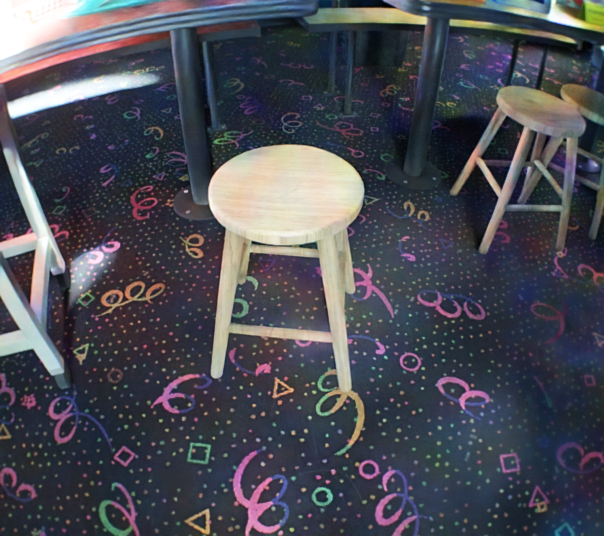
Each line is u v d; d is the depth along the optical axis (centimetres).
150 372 106.2
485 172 137.4
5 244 107.9
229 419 98.3
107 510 80.5
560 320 118.5
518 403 100.5
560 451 90.2
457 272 131.7
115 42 156.6
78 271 129.7
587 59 325.9
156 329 115.5
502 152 183.6
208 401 101.3
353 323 118.2
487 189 162.8
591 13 101.5
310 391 103.9
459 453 92.2
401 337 115.0
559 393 101.7
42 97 232.1
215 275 129.6
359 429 97.1
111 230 143.2
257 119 197.3
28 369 104.0
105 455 89.8
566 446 91.0
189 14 77.6
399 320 119.0
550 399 100.6
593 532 74.0
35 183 164.6
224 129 189.7
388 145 182.7
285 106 207.1
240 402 101.4
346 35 238.5
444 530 79.7
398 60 247.3
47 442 90.1
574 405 98.8
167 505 83.0
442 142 186.6
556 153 187.2
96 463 88.1
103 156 177.0
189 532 79.2
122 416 97.2
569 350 111.0
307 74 237.0
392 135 189.0
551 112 116.4
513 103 117.3
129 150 179.6
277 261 133.9
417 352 111.7
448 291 126.4
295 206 80.1
